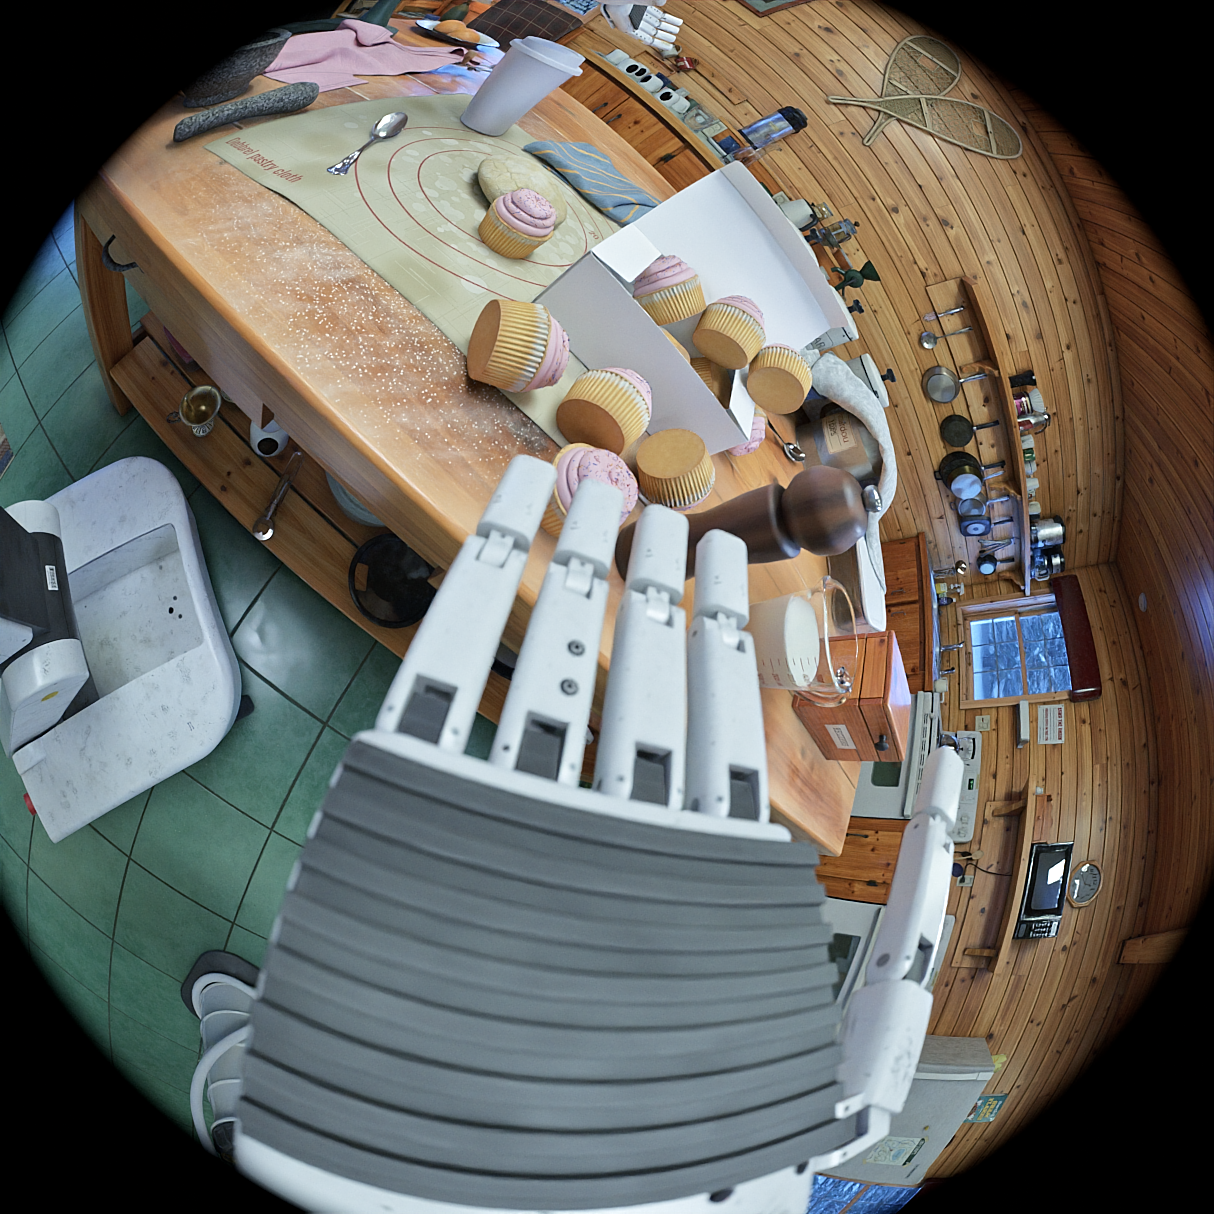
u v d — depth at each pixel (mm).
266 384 180
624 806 59
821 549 222
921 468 2306
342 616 948
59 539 180
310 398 182
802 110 867
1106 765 1206
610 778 72
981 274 1127
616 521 113
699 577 120
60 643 167
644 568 107
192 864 559
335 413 191
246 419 629
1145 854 614
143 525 390
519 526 101
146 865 461
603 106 921
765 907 50
